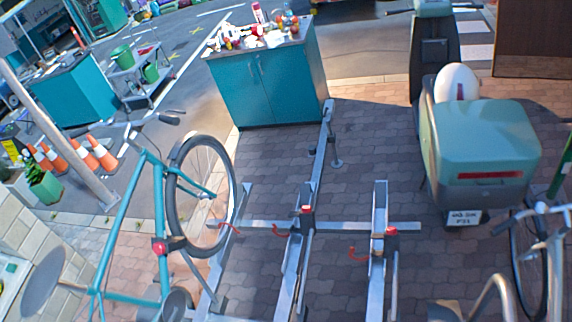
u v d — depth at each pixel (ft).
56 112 14.830
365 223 5.923
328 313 6.100
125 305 7.396
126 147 12.559
